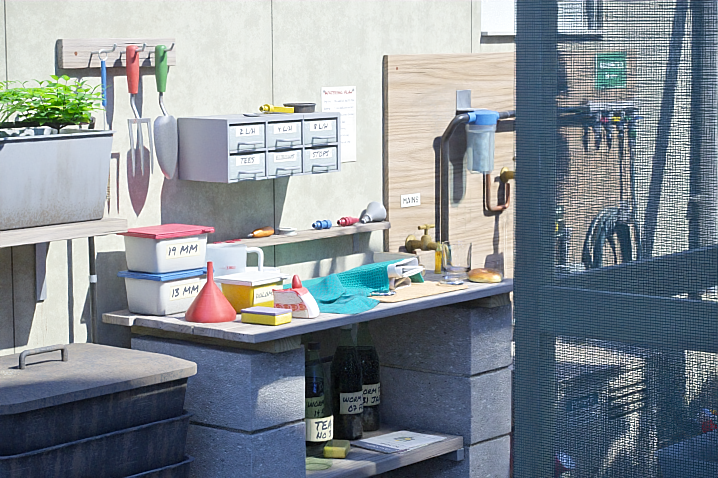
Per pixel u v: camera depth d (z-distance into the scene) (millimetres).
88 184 4024
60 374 3830
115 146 4386
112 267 4406
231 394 4144
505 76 5609
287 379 4202
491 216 5601
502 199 5641
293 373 4217
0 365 3937
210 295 4215
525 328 2725
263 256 4827
